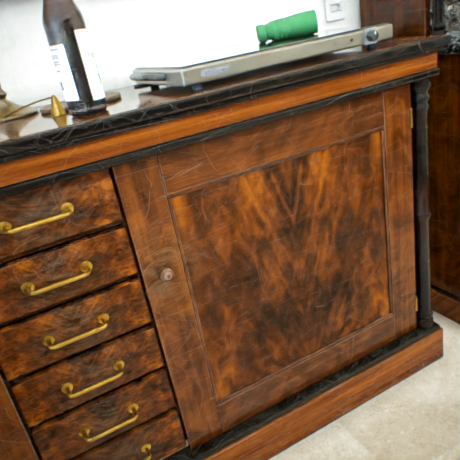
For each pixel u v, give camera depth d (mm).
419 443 1239
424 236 1343
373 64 1069
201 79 940
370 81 1092
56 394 977
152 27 1312
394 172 1239
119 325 1000
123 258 963
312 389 1306
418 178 1282
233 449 1200
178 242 1009
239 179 1040
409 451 1223
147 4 1290
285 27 1163
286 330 1226
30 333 918
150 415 1099
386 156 1211
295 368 1270
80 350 975
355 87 1078
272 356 1228
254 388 1222
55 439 1004
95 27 1247
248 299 1142
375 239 1283
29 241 870
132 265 976
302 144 1083
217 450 1184
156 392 1089
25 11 1166
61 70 857
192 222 1016
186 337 1083
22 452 976
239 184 1044
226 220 1054
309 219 1160
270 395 1255
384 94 1153
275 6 1461
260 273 1137
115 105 953
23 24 1171
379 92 1144
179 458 1170
